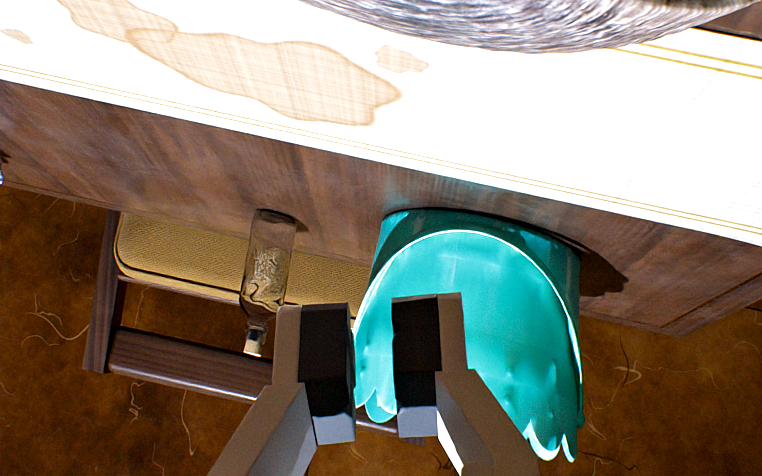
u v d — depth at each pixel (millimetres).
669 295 783
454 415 171
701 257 662
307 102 541
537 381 665
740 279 692
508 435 163
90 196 915
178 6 457
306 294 1025
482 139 535
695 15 238
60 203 1471
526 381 659
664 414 1415
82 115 667
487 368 651
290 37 462
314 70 495
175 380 1070
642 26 249
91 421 1411
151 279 1042
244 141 641
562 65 426
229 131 627
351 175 660
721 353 1432
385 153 594
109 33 509
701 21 248
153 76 557
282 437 171
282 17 443
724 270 679
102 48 533
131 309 1441
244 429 169
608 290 813
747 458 1404
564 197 598
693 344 1434
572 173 555
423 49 442
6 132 757
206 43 493
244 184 747
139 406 1415
